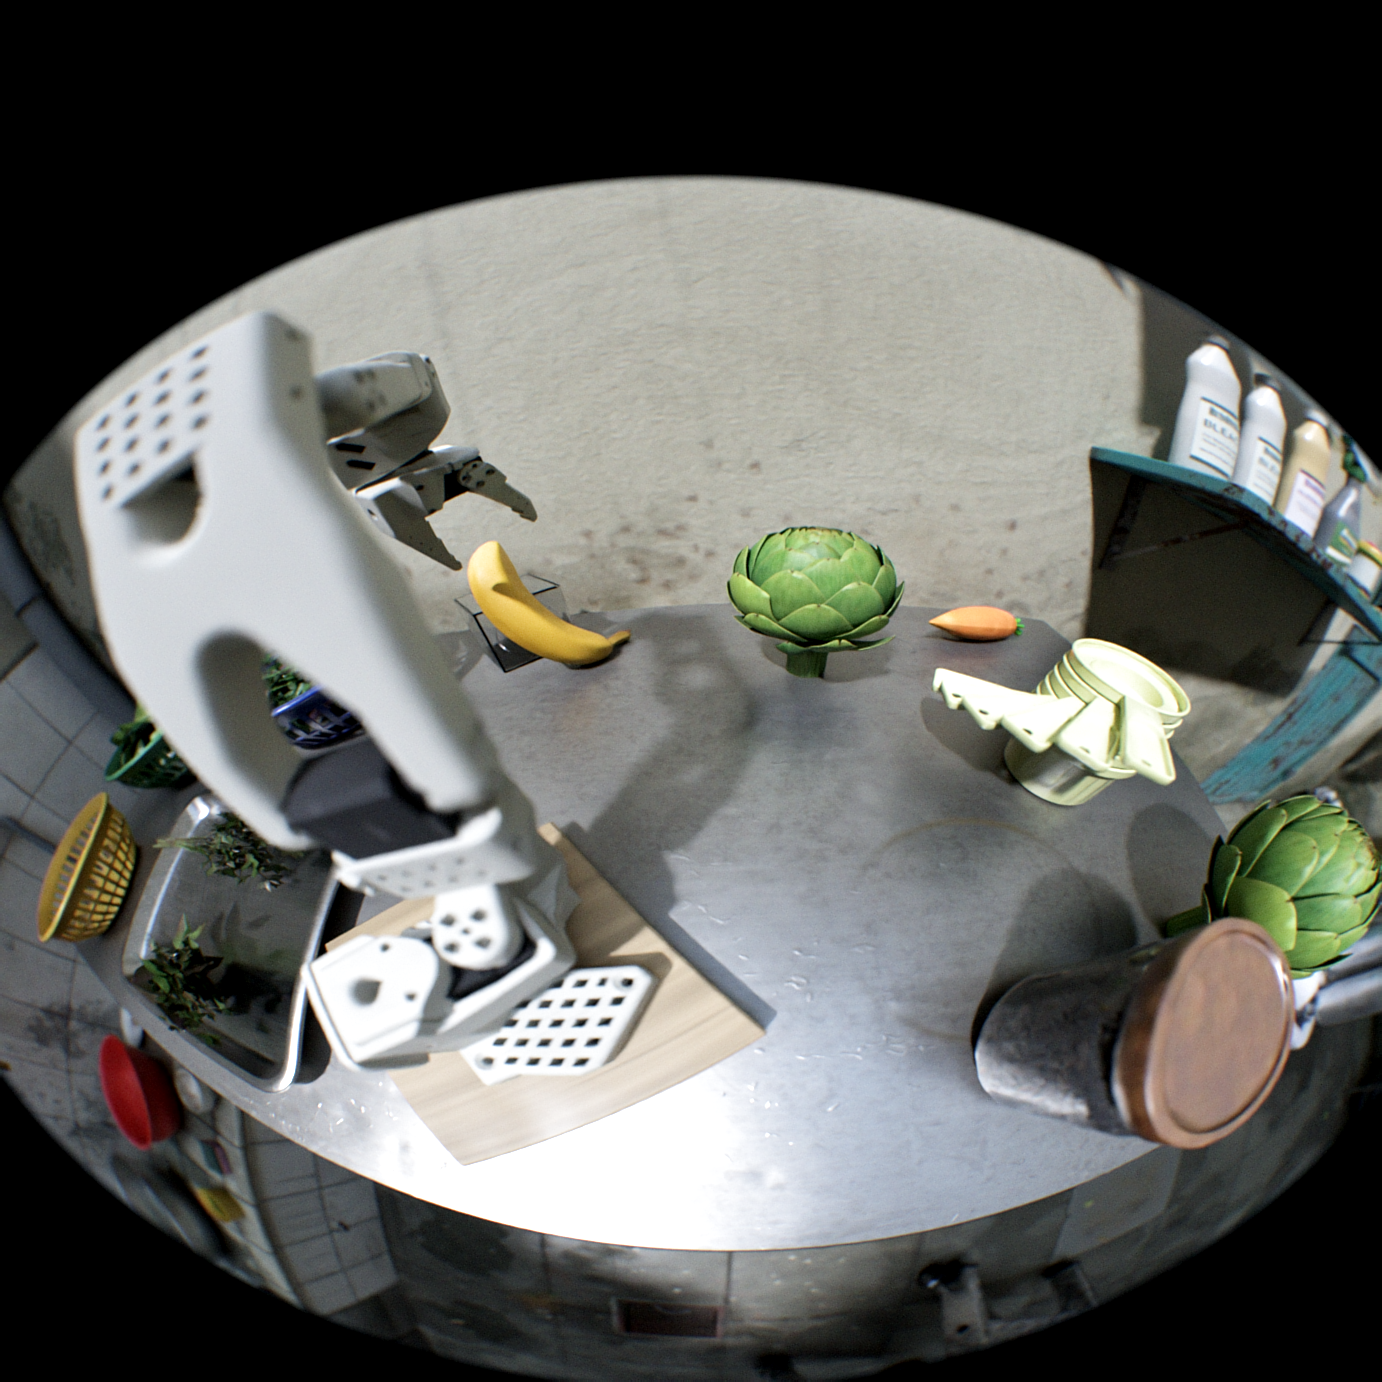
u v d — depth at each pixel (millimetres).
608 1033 124
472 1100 112
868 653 327
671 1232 72
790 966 168
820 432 233
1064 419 149
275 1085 95
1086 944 150
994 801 217
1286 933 50
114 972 124
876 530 329
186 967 121
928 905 180
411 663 58
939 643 337
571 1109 113
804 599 208
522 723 294
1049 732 148
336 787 69
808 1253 272
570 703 305
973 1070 120
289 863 218
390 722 62
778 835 216
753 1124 117
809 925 181
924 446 229
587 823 229
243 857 179
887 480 273
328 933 184
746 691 298
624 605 432
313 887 205
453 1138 97
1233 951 53
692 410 219
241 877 188
